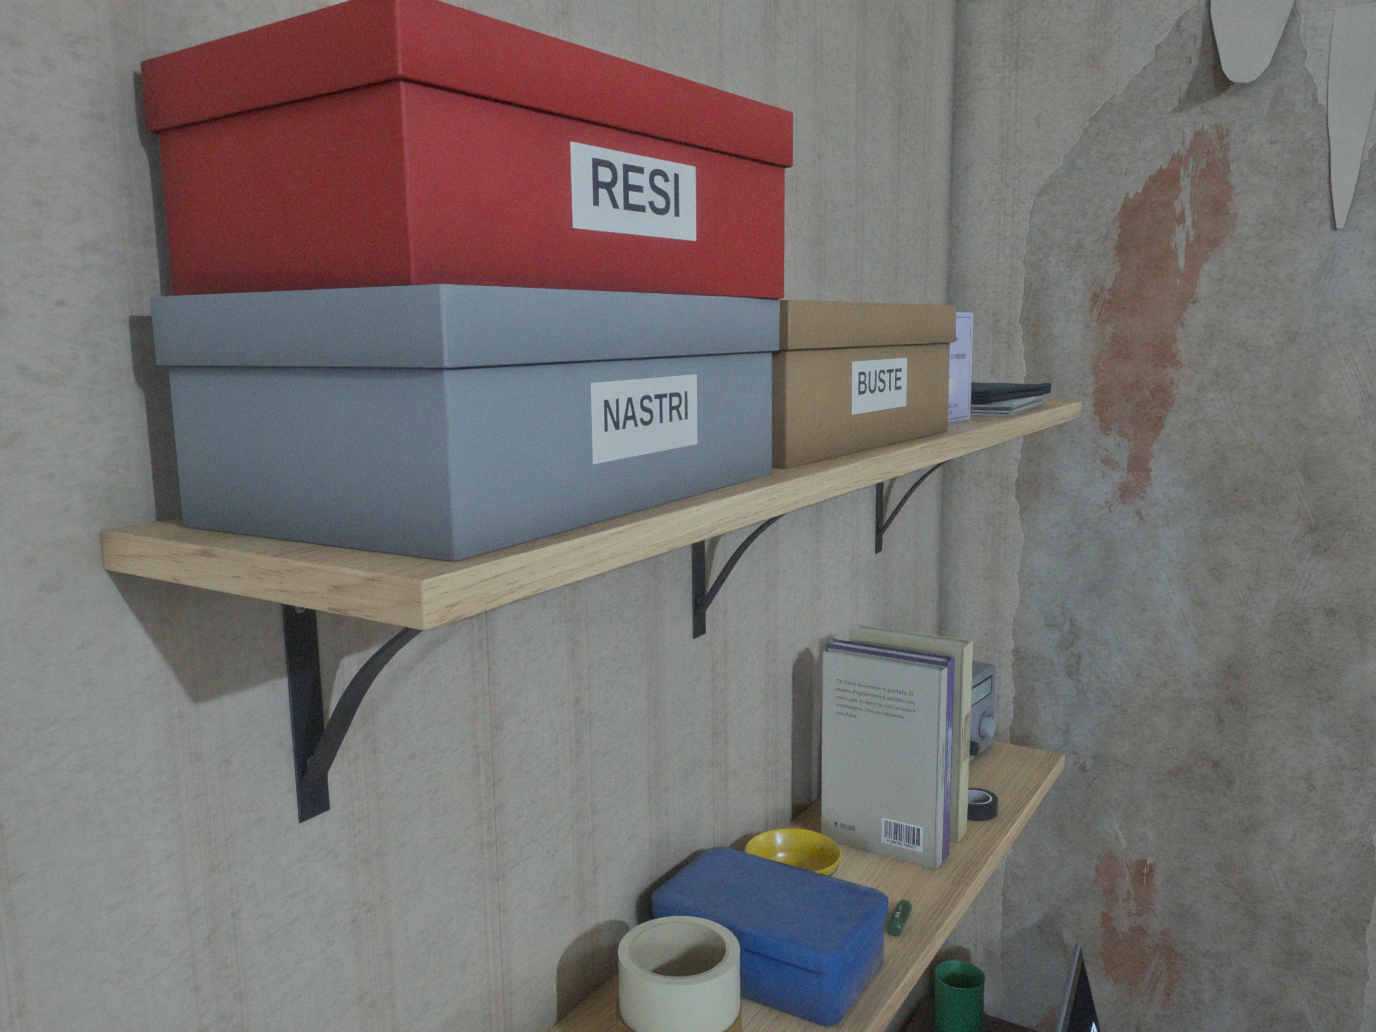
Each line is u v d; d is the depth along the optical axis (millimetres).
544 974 922
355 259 483
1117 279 1530
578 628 925
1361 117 1348
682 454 637
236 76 508
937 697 1169
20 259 521
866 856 1233
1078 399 1582
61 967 566
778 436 775
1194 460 1511
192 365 538
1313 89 1372
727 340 667
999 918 1770
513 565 485
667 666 1052
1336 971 1510
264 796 665
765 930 955
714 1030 845
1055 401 1430
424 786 782
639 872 1038
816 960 920
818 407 809
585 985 976
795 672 1301
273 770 669
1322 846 1496
